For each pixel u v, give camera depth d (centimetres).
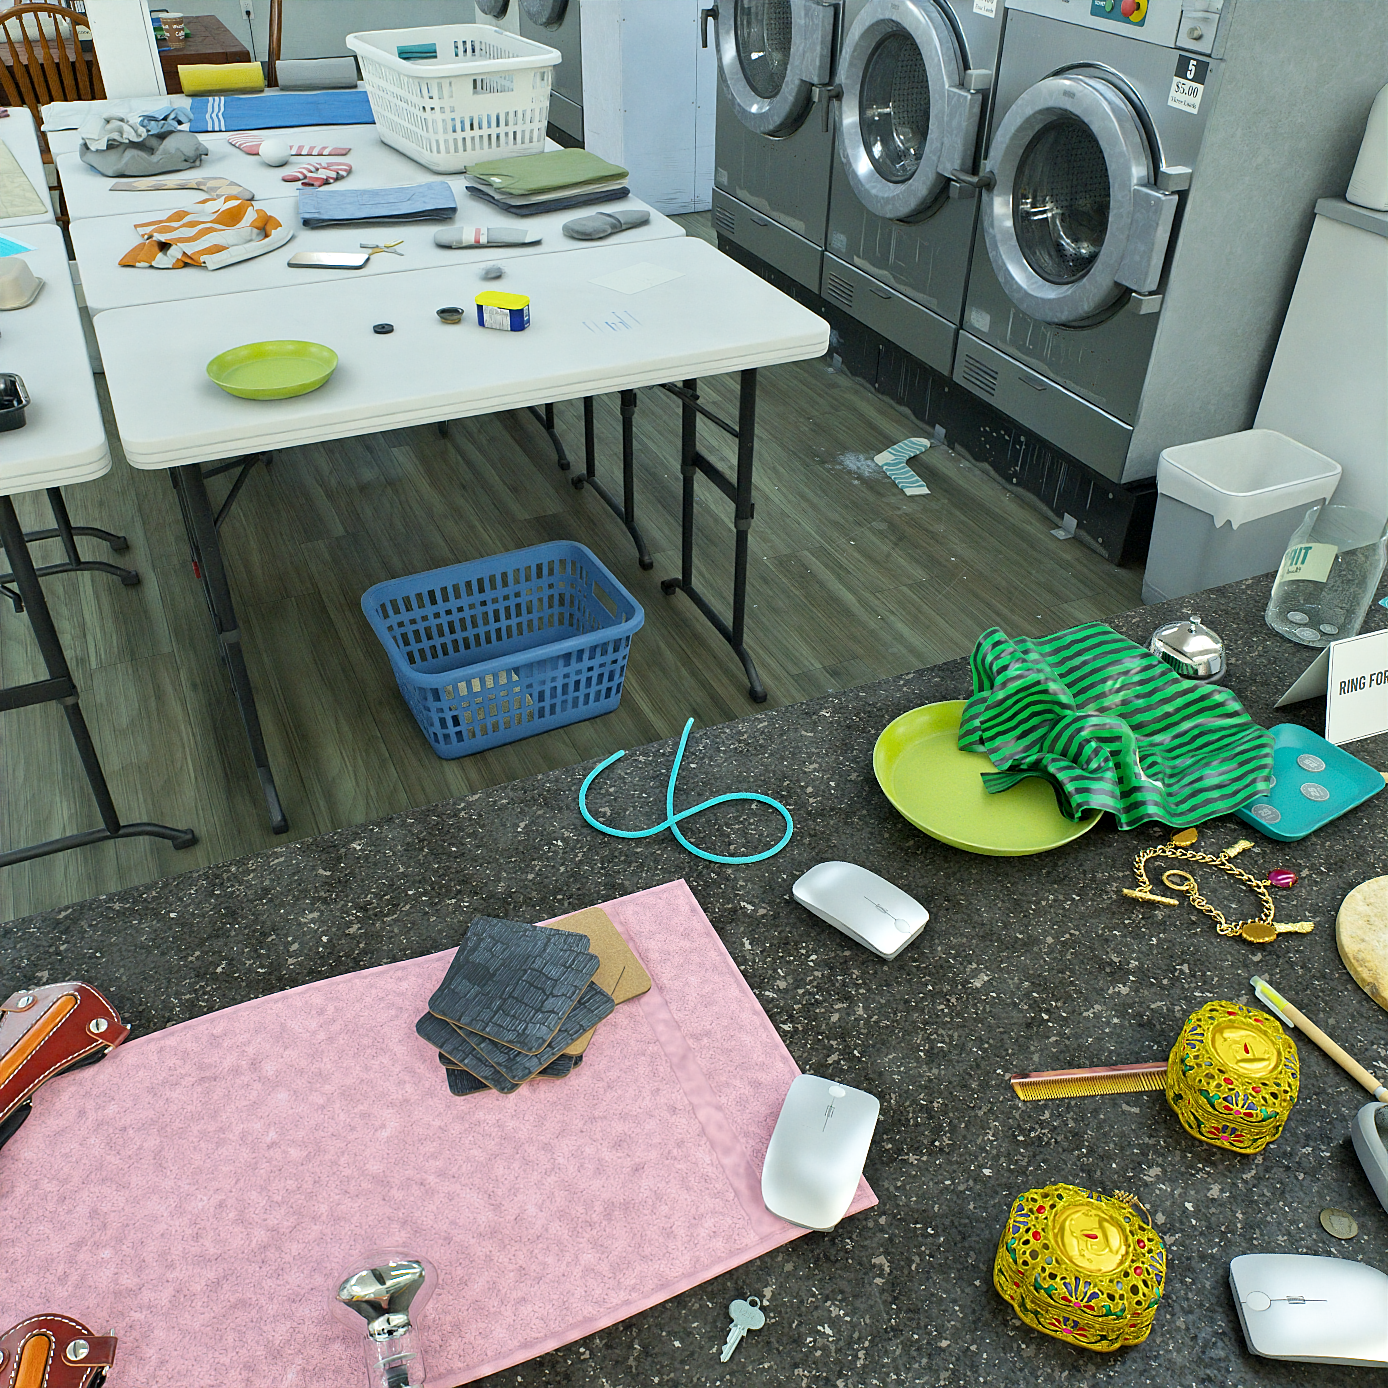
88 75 465.3
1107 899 103.7
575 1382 72.2
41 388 201.3
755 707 276.9
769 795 113.6
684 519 290.3
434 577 273.1
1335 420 294.2
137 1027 92.0
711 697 279.6
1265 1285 75.4
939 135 335.2
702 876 105.2
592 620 283.1
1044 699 114.9
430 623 277.2
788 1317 75.4
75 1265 77.0
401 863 106.0
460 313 226.7
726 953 97.9
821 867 104.2
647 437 386.7
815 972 97.0
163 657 289.2
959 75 329.4
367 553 328.1
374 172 308.7
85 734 217.3
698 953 97.9
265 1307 75.1
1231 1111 82.9
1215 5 254.2
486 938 95.1
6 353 212.9
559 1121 85.6
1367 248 276.2
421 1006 93.4
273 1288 76.0
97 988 94.8
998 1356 73.7
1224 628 136.7
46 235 265.1
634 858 106.8
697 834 109.3
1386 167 269.9
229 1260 77.4
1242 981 96.9
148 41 373.7
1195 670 126.0
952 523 345.4
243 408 196.2
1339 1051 90.5
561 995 90.8
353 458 372.4
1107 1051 91.4
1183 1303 76.4
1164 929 101.1
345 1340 73.6
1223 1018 87.0
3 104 462.0
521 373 208.8
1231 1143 84.7
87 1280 76.3
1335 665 117.7
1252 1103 82.6
